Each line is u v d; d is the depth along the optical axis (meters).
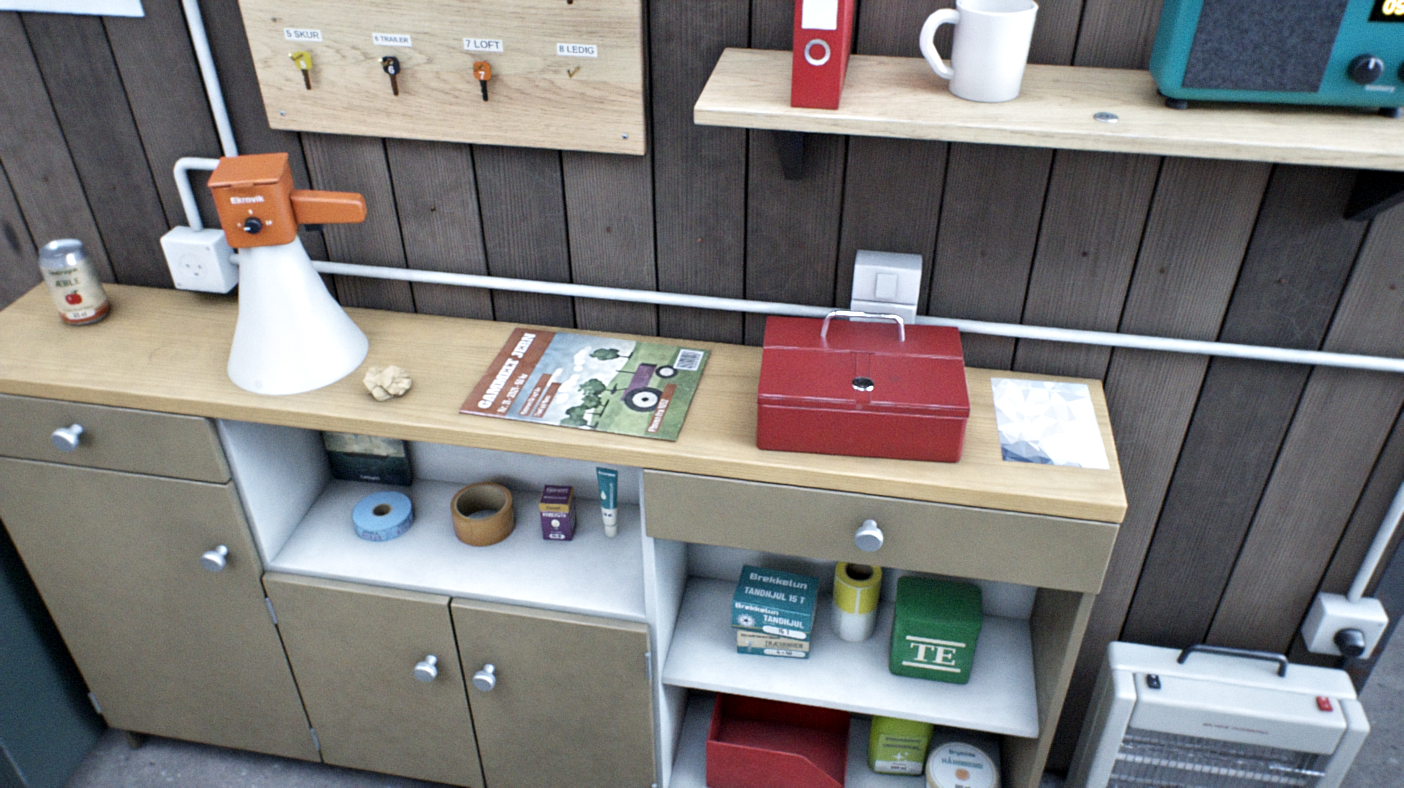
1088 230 1.329
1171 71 1.076
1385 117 1.084
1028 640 1.672
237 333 1.434
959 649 1.556
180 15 1.387
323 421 1.394
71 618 1.757
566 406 1.390
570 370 1.457
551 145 1.378
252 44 1.374
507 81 1.339
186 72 1.434
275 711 1.804
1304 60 1.046
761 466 1.301
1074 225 1.328
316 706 1.773
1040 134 1.069
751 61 1.236
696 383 1.431
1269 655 1.535
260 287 1.383
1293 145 1.030
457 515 1.628
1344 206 1.254
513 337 1.526
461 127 1.387
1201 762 1.644
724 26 1.266
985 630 1.689
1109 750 1.598
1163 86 1.090
